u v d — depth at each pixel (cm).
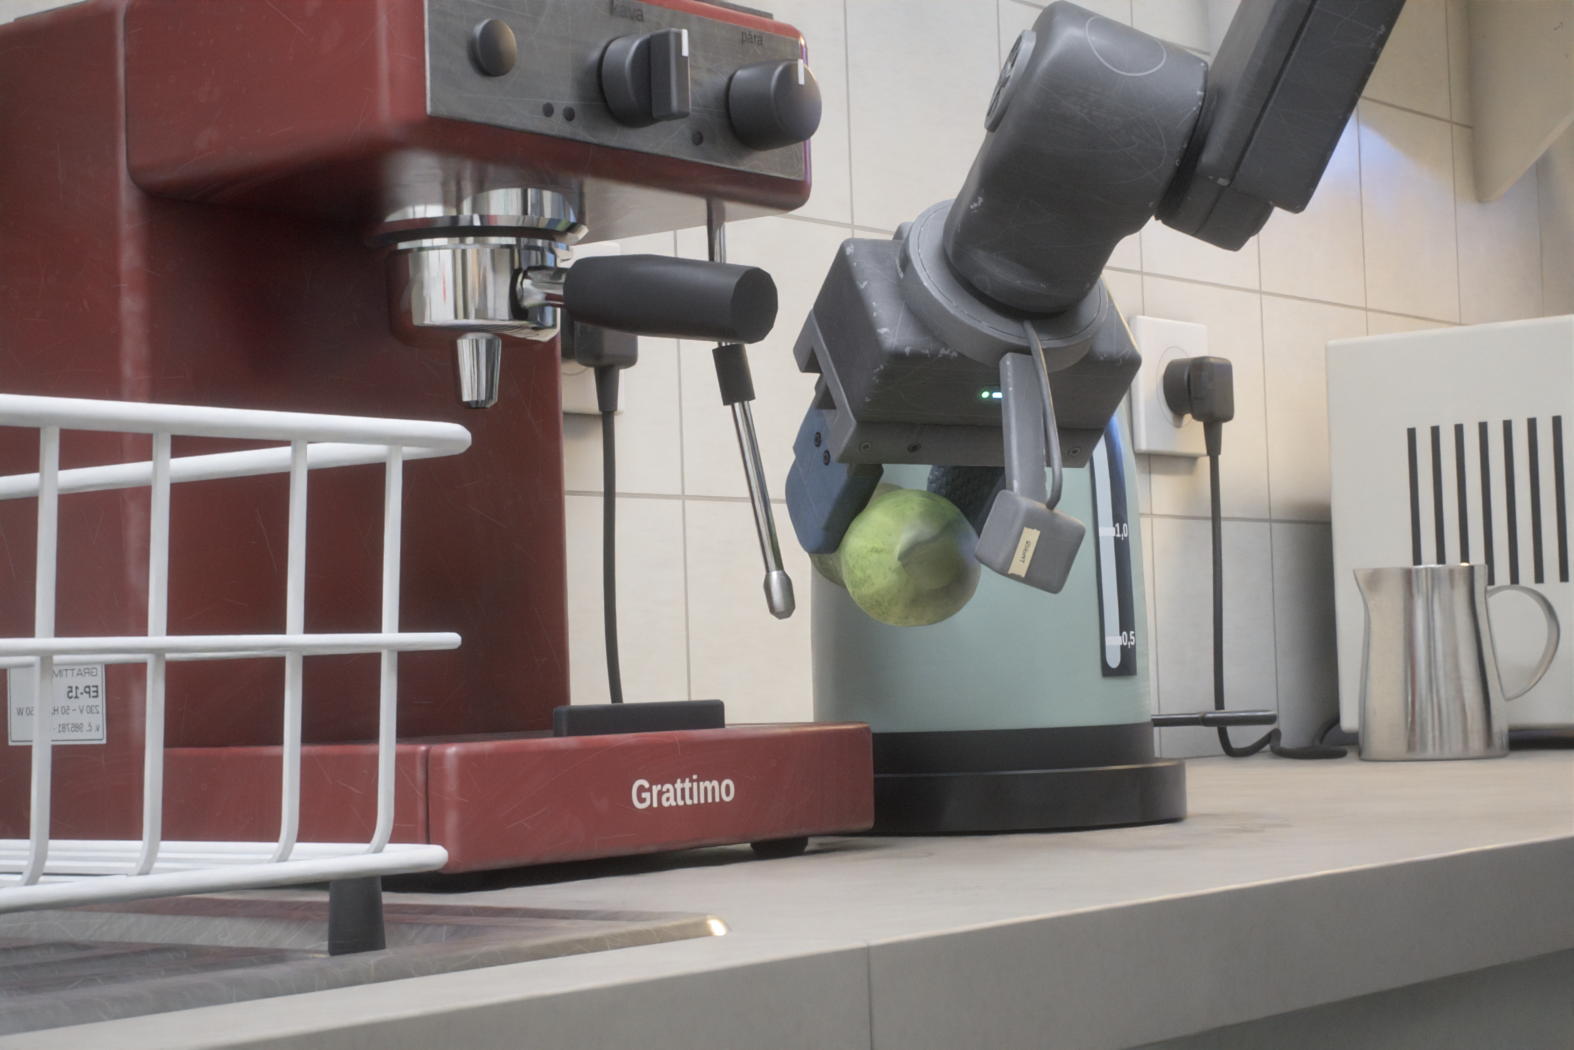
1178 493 189.1
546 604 112.1
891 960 69.4
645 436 148.9
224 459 78.8
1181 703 187.9
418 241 97.9
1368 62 89.2
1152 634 185.6
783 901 81.5
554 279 97.9
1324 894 85.9
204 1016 57.4
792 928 72.8
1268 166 90.5
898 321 96.2
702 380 152.6
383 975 63.0
